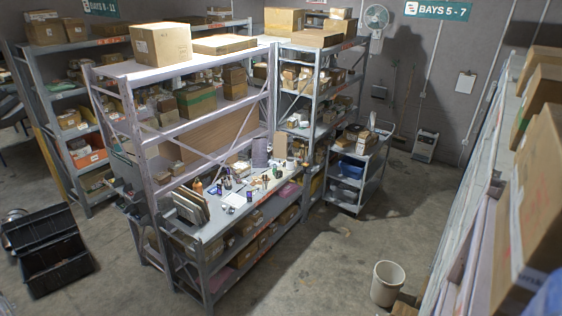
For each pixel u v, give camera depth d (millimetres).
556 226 455
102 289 2875
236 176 2966
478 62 4199
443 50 4394
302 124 3441
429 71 4604
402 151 5351
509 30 3856
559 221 450
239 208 2577
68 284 2909
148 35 2092
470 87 4360
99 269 3073
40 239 2940
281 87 3305
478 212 944
